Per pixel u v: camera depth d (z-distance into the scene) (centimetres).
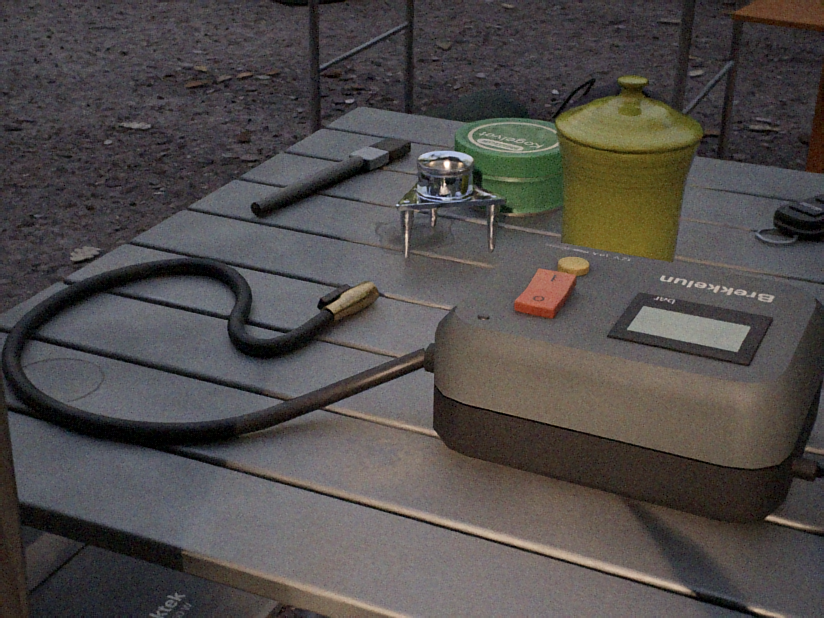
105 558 172.0
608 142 81.0
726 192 99.0
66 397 70.5
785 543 59.7
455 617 54.7
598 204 83.4
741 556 58.7
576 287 66.3
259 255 87.5
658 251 85.0
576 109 85.6
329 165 103.4
